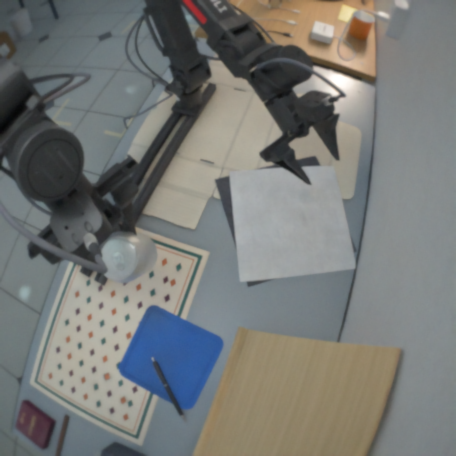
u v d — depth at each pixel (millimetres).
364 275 564
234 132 737
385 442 254
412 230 403
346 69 859
